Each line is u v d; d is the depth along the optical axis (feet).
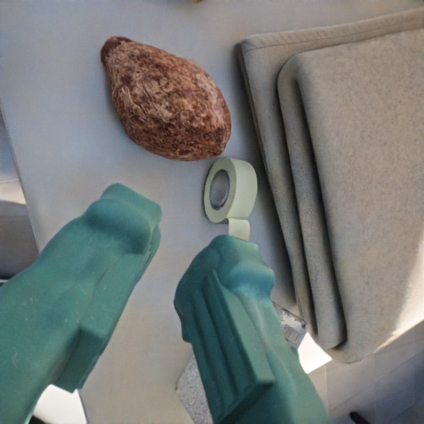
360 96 0.867
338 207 0.879
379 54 0.896
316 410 0.218
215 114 0.767
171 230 1.002
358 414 5.080
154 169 0.952
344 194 0.870
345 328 1.057
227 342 0.237
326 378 4.802
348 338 1.024
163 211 0.983
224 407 0.224
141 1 0.885
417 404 6.002
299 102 0.879
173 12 0.924
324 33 0.975
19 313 0.165
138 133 0.763
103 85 0.865
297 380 0.231
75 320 0.174
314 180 0.926
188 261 1.041
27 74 0.799
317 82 0.802
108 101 0.875
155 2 0.901
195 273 0.292
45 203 0.864
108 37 0.859
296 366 0.243
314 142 0.851
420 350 5.798
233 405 0.218
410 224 1.015
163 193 0.974
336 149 0.839
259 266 0.281
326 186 0.873
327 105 0.815
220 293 0.264
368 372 5.220
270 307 0.286
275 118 0.936
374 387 5.341
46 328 0.166
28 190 0.867
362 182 0.895
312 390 0.230
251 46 0.888
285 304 1.233
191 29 0.952
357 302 0.956
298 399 0.217
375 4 1.248
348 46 0.875
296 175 0.933
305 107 0.837
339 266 0.941
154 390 1.040
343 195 0.869
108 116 0.879
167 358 1.044
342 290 0.967
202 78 0.755
